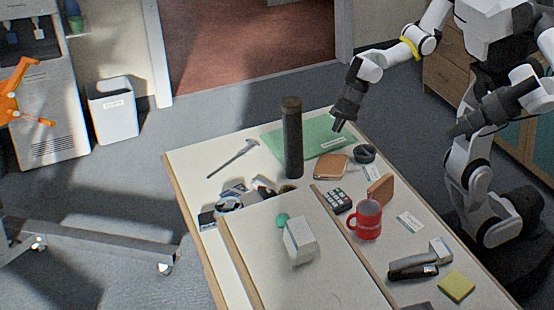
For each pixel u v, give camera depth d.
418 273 1.755
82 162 3.394
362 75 2.143
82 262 2.766
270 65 4.455
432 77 3.956
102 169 3.341
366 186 2.102
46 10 3.055
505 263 2.573
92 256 2.796
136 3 3.588
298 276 1.316
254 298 1.265
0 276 2.703
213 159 2.221
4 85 2.381
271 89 4.141
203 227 1.900
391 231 1.912
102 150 3.492
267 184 2.100
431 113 3.922
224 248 1.837
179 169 2.167
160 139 3.593
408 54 2.261
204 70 4.359
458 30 3.584
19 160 3.272
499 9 2.012
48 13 3.065
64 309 2.551
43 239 2.727
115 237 2.693
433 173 3.363
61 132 3.319
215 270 1.763
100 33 3.553
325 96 4.076
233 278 1.738
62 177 3.280
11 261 2.775
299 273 1.323
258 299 1.262
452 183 2.461
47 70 3.163
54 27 3.206
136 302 2.576
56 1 3.377
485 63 2.169
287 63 4.491
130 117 3.548
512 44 2.072
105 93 3.632
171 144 3.551
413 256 1.747
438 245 1.826
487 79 2.225
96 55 3.589
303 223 1.381
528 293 2.594
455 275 1.749
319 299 1.264
